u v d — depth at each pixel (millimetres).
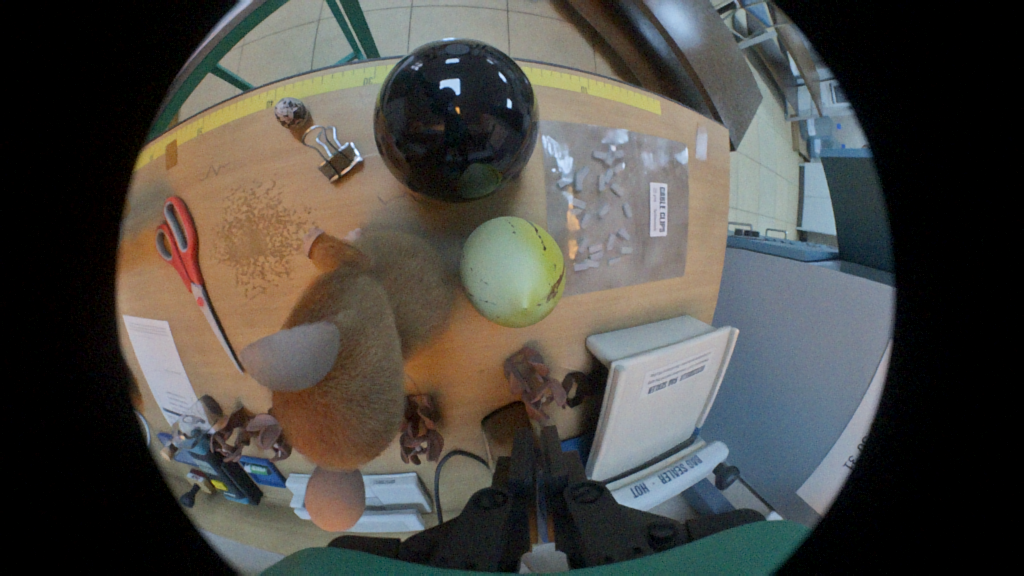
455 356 236
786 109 1274
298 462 230
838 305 165
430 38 748
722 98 658
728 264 361
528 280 123
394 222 190
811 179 1423
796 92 1104
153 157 90
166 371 147
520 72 105
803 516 137
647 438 245
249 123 128
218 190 135
